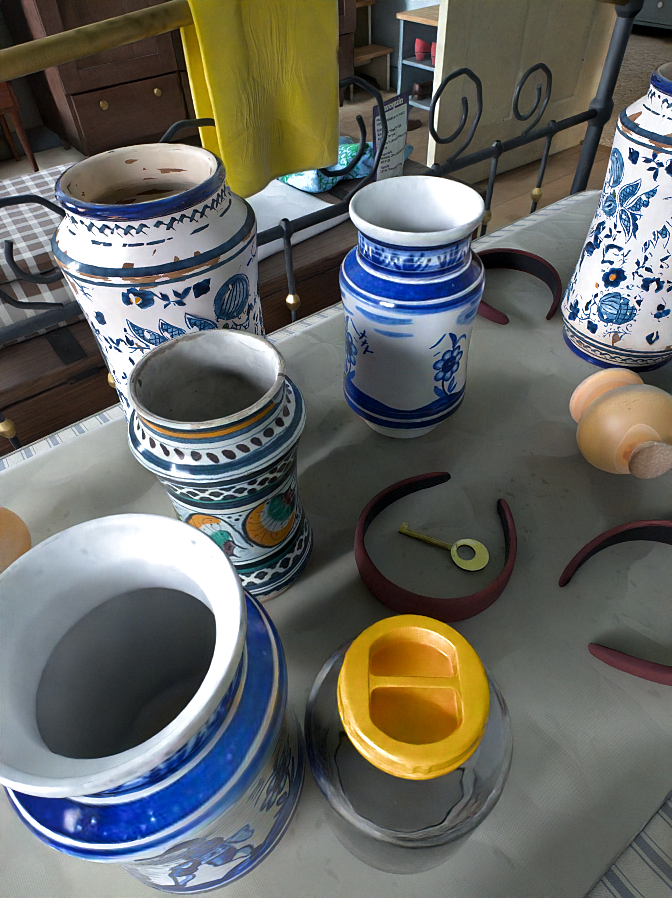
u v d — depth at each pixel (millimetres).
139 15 512
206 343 399
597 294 635
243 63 577
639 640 457
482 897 350
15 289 746
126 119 2542
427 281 475
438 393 557
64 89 2336
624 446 522
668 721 415
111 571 269
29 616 247
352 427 636
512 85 2248
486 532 533
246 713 247
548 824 375
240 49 568
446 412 581
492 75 2154
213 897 354
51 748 287
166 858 247
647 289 597
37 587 251
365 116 3109
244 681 253
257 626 278
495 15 2005
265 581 457
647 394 517
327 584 502
